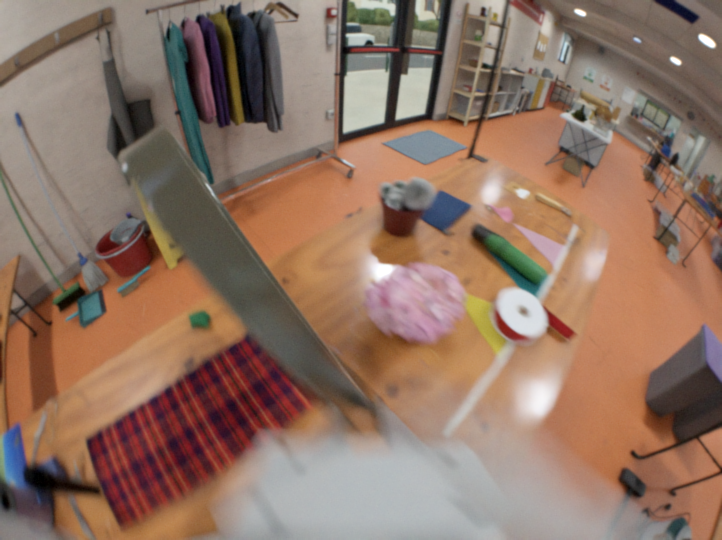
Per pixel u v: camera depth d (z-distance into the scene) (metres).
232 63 1.143
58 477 0.194
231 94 1.278
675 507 0.473
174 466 0.348
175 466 0.348
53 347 1.112
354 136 2.911
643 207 2.755
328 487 0.092
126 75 1.088
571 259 0.737
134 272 1.548
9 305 0.773
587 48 5.695
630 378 1.161
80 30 0.662
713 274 1.930
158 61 1.179
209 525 0.294
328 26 1.748
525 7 3.067
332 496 0.087
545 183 2.647
